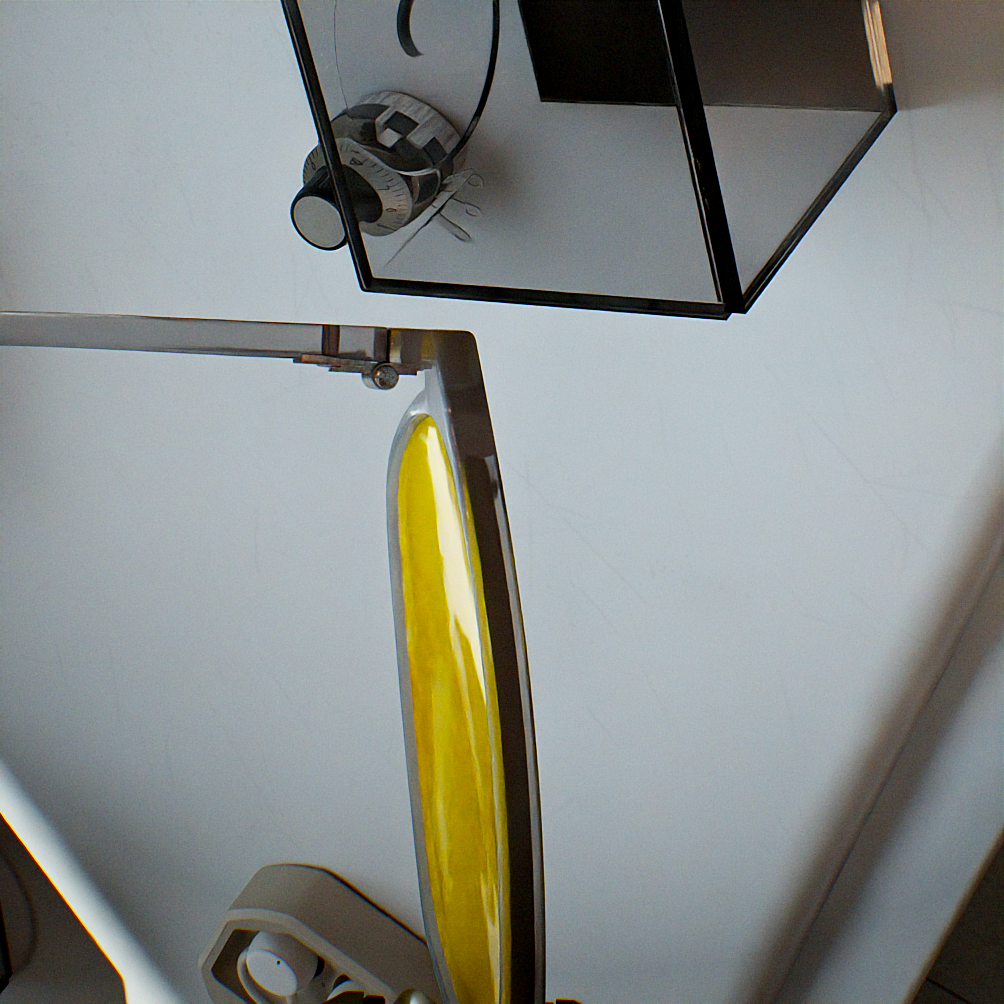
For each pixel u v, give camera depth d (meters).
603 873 0.695
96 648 0.743
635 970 0.707
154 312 0.668
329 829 0.736
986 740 0.640
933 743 0.648
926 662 0.617
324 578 0.688
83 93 0.643
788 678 0.633
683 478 0.617
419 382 0.640
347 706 0.708
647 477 0.622
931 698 0.641
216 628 0.716
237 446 0.679
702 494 0.617
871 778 0.644
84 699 0.756
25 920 0.823
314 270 0.637
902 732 0.636
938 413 0.576
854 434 0.589
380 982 0.727
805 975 0.707
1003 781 0.643
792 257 0.573
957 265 0.556
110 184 0.654
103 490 0.710
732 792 0.659
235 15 0.610
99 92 0.641
